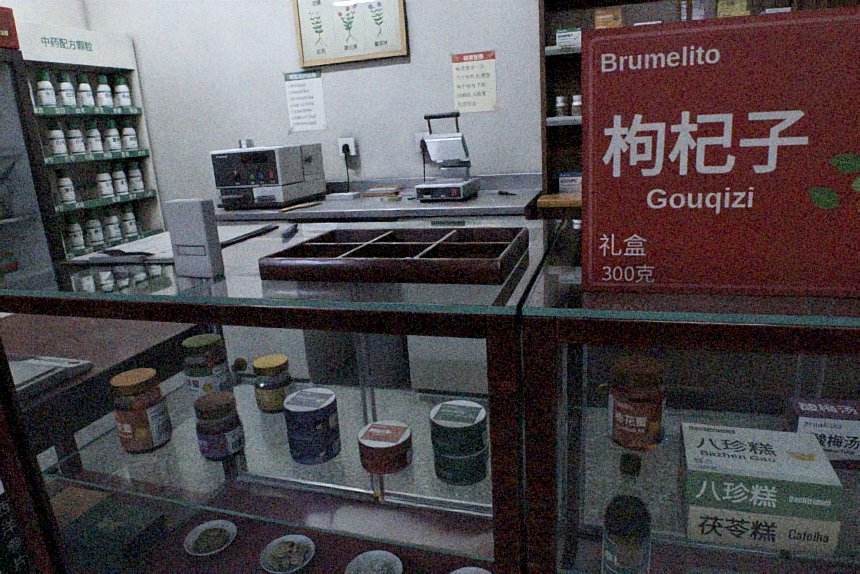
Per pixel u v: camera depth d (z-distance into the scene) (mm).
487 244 683
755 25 446
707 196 492
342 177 2877
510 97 2517
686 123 482
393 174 2788
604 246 532
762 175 474
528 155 2563
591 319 499
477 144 2621
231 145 3028
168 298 645
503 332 528
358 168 2837
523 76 2476
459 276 601
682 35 464
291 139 2908
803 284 487
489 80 2523
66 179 2727
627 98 491
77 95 2833
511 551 594
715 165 483
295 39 2753
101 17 3065
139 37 3023
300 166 2572
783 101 454
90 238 2904
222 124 3010
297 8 2682
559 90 2433
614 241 528
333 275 649
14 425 826
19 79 2181
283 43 2778
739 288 504
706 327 470
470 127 2609
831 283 479
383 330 568
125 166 3259
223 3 2817
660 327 482
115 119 3179
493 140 2593
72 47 2683
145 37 3012
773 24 441
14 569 1193
